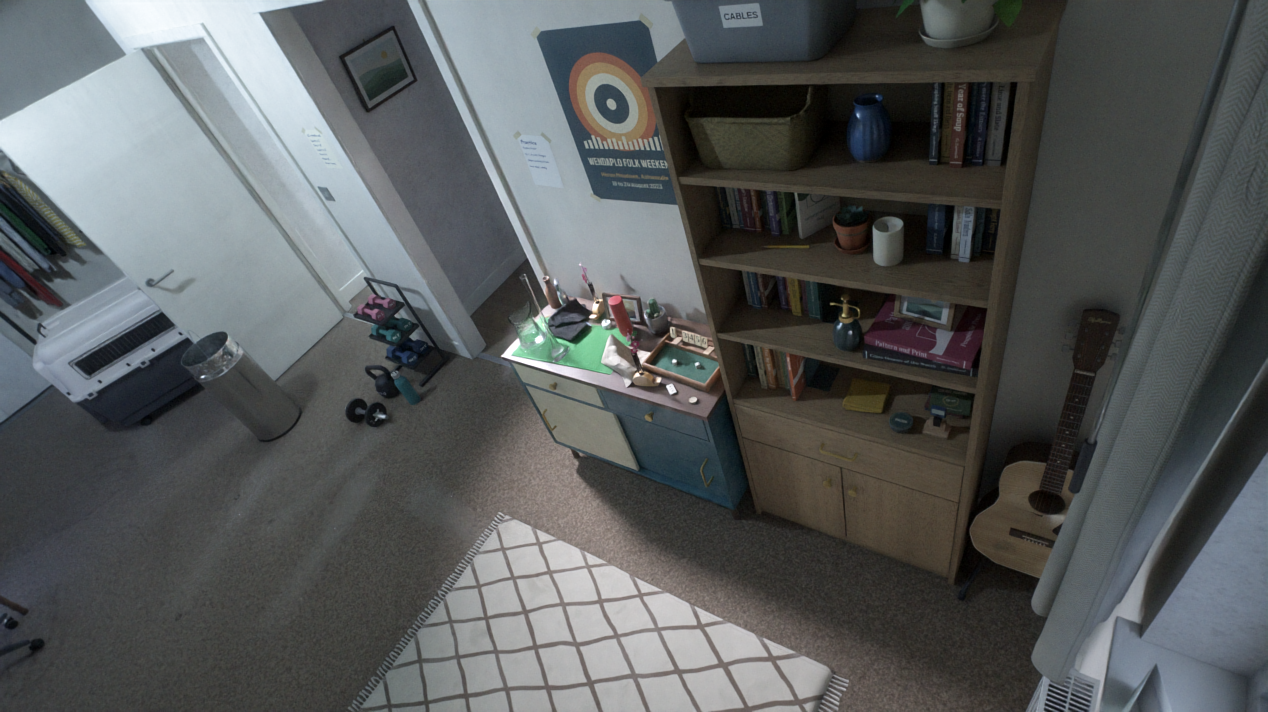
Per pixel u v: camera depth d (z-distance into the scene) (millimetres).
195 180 3795
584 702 2376
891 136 1413
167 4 2986
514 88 2185
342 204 3493
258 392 3805
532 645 2588
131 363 4198
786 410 2128
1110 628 1632
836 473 2204
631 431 2648
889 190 1360
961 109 1262
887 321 1770
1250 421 957
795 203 1770
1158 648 1261
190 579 3357
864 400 2059
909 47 1217
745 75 1329
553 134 2244
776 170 1531
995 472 2268
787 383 2164
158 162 3621
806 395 2149
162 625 3188
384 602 2930
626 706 2326
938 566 2278
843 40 1319
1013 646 2127
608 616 2587
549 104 2152
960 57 1137
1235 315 632
